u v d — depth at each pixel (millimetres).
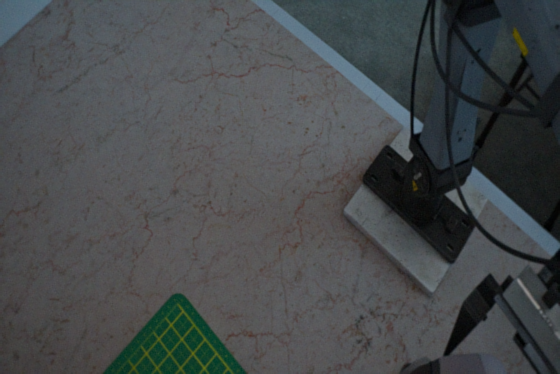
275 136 955
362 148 945
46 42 1055
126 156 937
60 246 862
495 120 1833
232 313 817
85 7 1096
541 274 520
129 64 1027
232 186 912
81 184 913
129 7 1094
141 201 899
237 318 814
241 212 891
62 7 1097
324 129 962
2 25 1031
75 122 969
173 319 809
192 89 1000
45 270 844
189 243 867
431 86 2085
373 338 800
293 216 888
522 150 1959
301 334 803
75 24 1075
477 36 591
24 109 983
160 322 807
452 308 819
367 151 942
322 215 889
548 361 495
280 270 847
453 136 691
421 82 2093
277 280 840
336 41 2180
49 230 875
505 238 870
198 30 1064
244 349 793
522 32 487
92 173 922
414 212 842
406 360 785
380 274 844
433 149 717
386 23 2227
